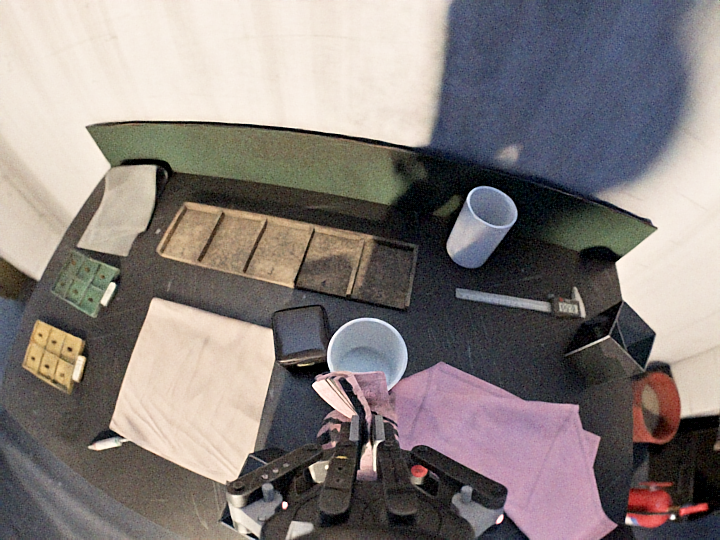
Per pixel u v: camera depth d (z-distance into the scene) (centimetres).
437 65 30.2
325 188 49.6
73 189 65.6
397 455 14.6
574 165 37.7
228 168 48.3
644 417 94.2
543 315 43.9
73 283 37.7
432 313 42.5
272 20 27.2
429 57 29.5
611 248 47.4
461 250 43.4
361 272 43.5
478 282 45.5
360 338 35.2
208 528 26.4
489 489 11.4
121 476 27.0
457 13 24.3
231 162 46.9
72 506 67.9
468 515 10.6
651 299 62.6
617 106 27.9
